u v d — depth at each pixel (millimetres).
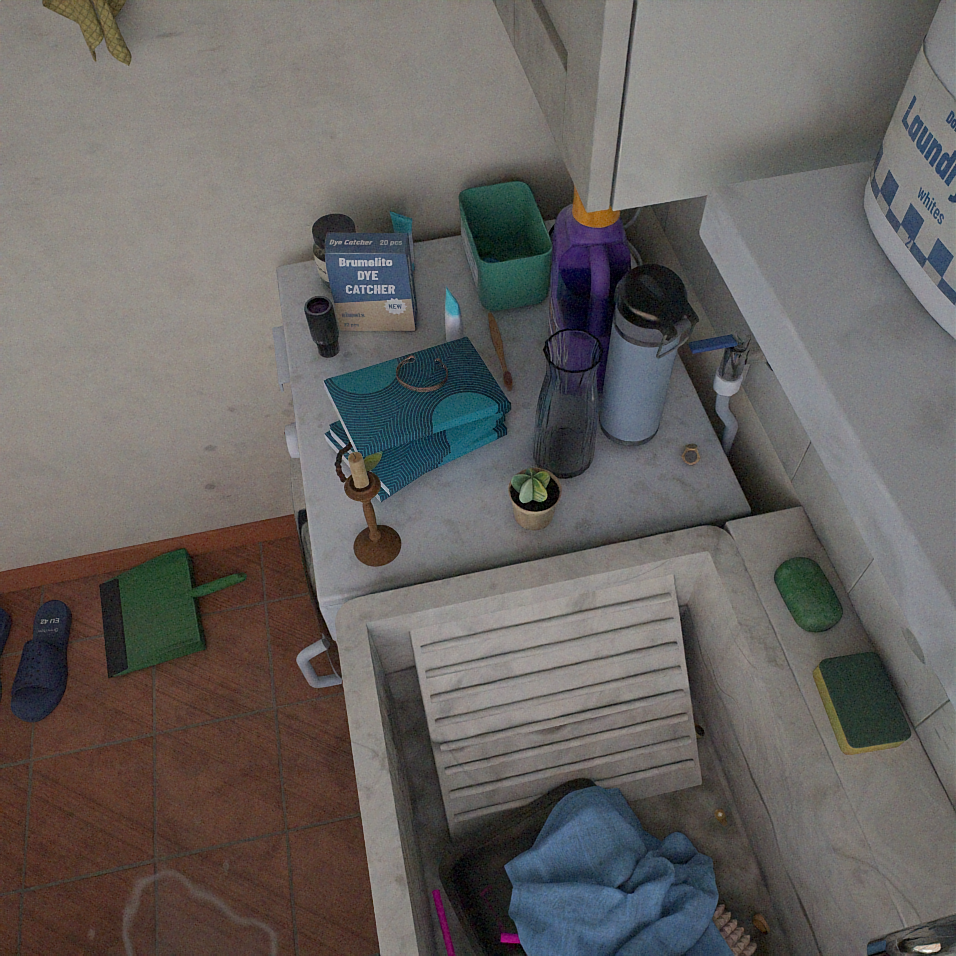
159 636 1938
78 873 1671
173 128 1193
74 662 1914
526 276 1243
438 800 1109
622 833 1019
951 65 433
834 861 841
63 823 1724
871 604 934
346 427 1067
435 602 999
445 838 1083
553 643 1049
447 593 1005
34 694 1852
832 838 845
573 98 615
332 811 1723
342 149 1276
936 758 866
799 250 528
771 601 988
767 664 946
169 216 1305
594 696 1071
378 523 1096
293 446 1241
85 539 1928
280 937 1600
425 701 1044
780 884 991
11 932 1616
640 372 1017
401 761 1083
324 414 1196
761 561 1016
